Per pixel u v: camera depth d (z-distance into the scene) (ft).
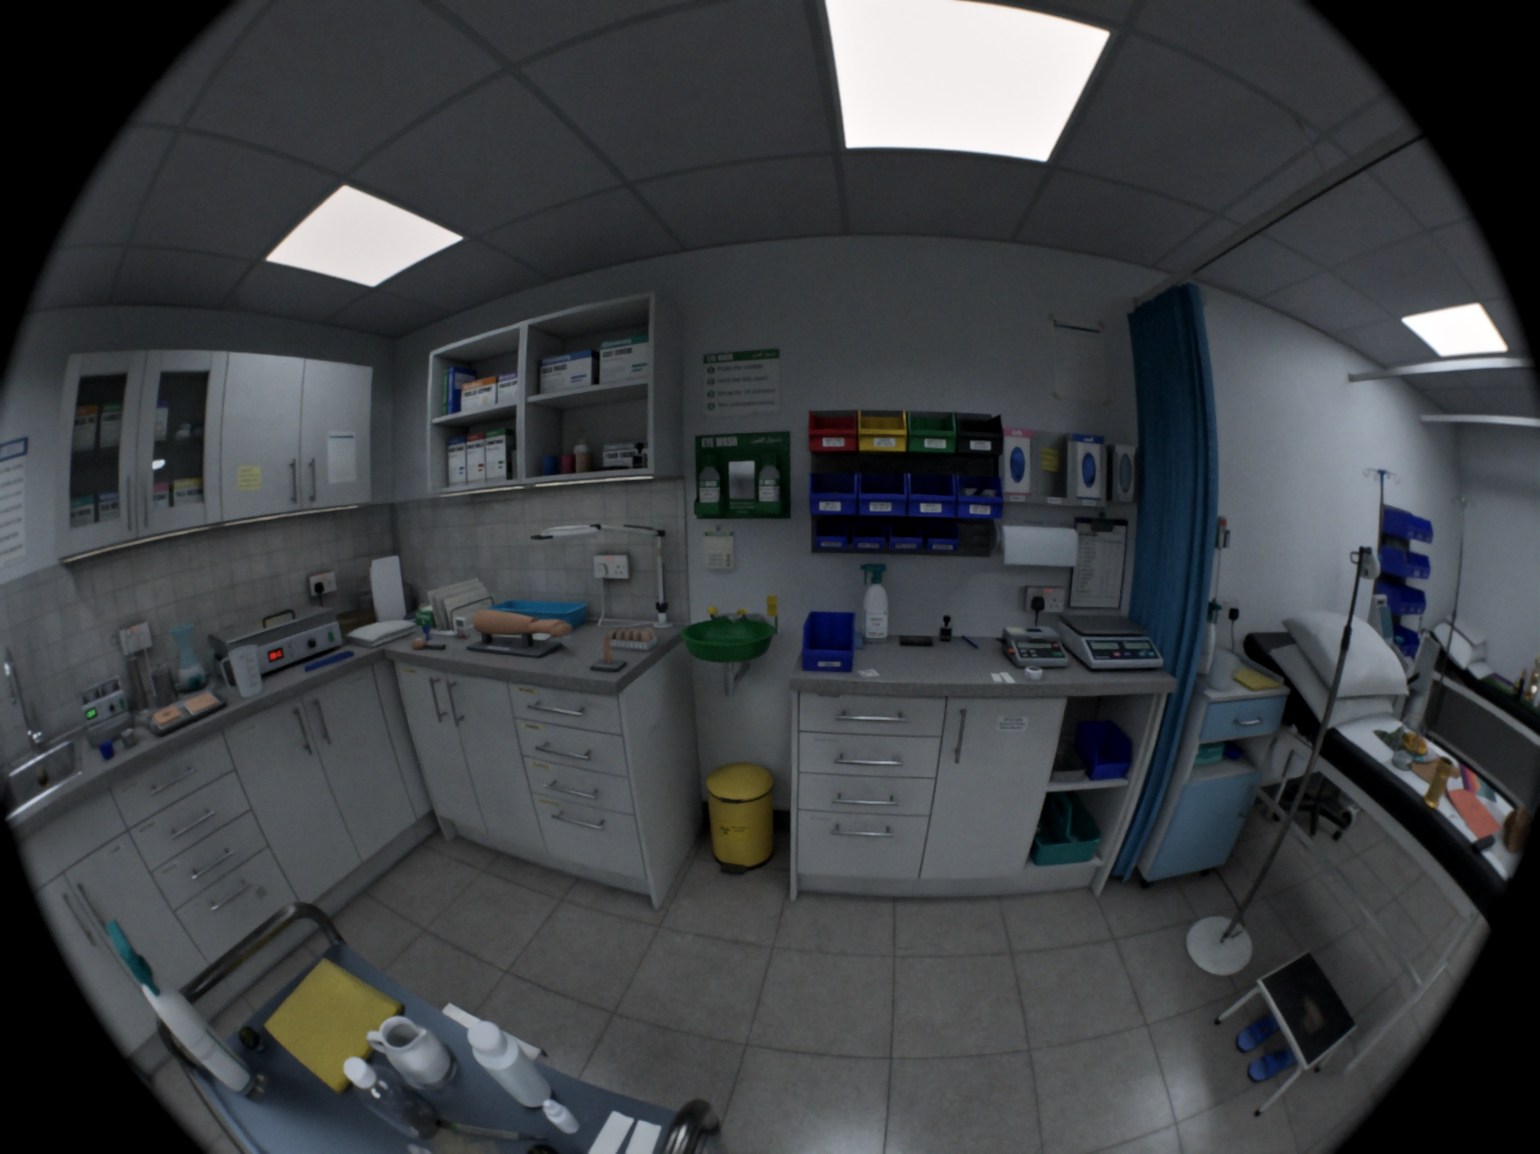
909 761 4.514
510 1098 0.941
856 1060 2.961
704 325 5.363
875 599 5.286
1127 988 2.991
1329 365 3.485
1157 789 4.093
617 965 4.041
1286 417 3.963
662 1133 0.933
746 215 4.384
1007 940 4.131
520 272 5.091
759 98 2.465
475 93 1.802
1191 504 3.651
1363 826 3.109
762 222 4.552
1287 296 3.133
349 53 0.807
